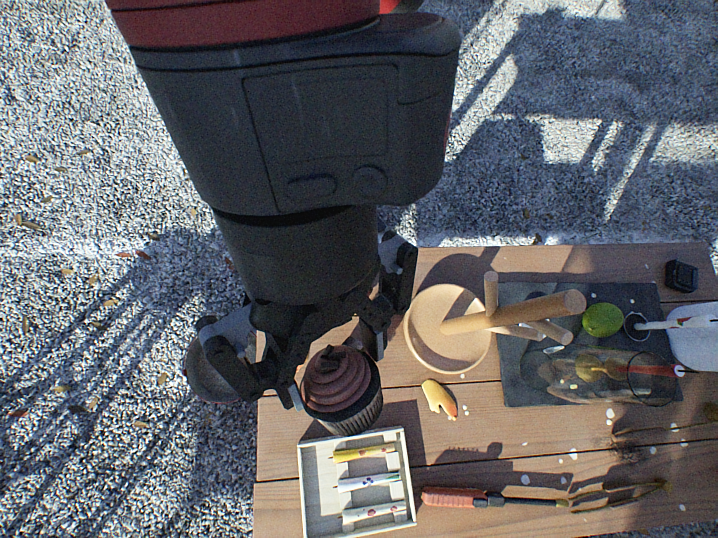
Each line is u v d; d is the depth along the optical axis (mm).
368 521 517
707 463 598
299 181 110
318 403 244
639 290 654
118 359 1253
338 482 514
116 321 1284
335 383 237
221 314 1341
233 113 96
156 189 1421
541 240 1545
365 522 517
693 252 701
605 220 1605
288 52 88
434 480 546
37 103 1462
